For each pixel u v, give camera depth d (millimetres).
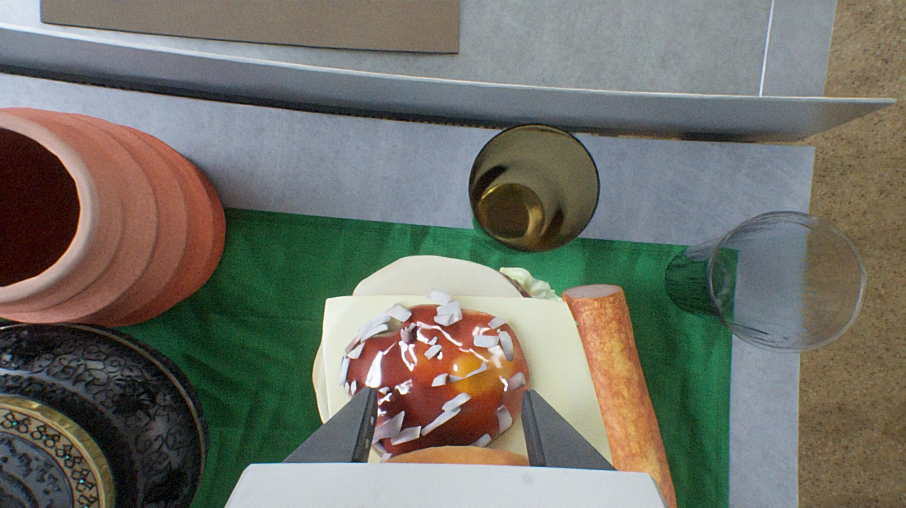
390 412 169
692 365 468
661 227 473
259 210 473
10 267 421
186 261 421
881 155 1375
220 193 475
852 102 406
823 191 1372
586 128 490
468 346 168
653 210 474
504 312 181
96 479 341
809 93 476
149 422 359
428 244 472
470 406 165
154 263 389
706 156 475
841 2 1387
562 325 179
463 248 472
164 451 365
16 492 345
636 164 475
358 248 472
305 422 467
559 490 96
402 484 97
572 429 147
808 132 474
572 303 432
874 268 1366
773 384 469
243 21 477
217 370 469
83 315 374
